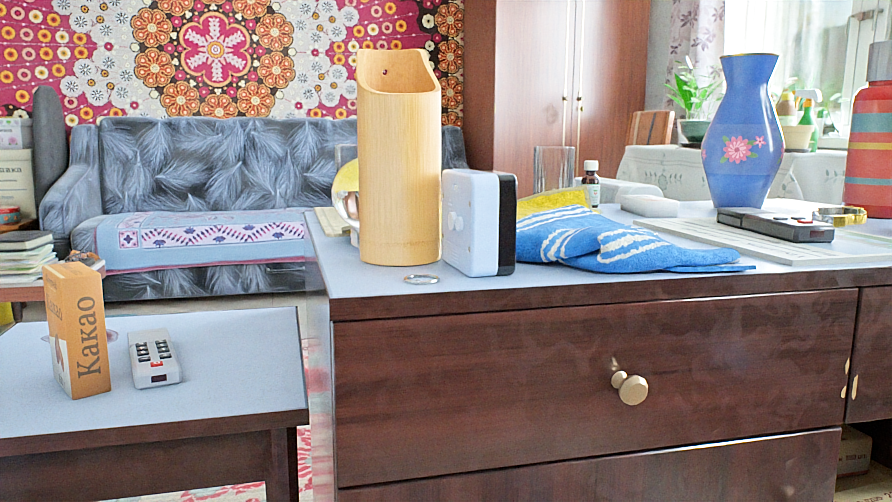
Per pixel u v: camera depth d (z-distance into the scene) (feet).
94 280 2.199
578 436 1.867
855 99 3.147
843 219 2.817
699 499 2.010
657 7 11.889
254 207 11.573
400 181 1.944
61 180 10.031
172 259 9.665
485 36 11.495
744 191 3.319
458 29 12.810
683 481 1.983
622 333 1.843
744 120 3.256
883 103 3.014
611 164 11.866
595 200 3.439
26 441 1.957
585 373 1.837
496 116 11.195
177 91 11.786
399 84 2.134
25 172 10.266
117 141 11.042
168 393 2.269
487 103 11.536
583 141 11.658
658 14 11.868
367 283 1.774
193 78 11.818
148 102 11.708
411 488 1.768
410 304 1.673
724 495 2.031
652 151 8.951
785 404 2.027
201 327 3.030
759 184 3.301
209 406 2.162
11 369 2.494
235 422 2.100
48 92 10.287
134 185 11.096
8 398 2.224
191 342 2.815
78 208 9.851
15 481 2.042
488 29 11.320
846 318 2.026
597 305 1.811
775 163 3.274
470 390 1.760
